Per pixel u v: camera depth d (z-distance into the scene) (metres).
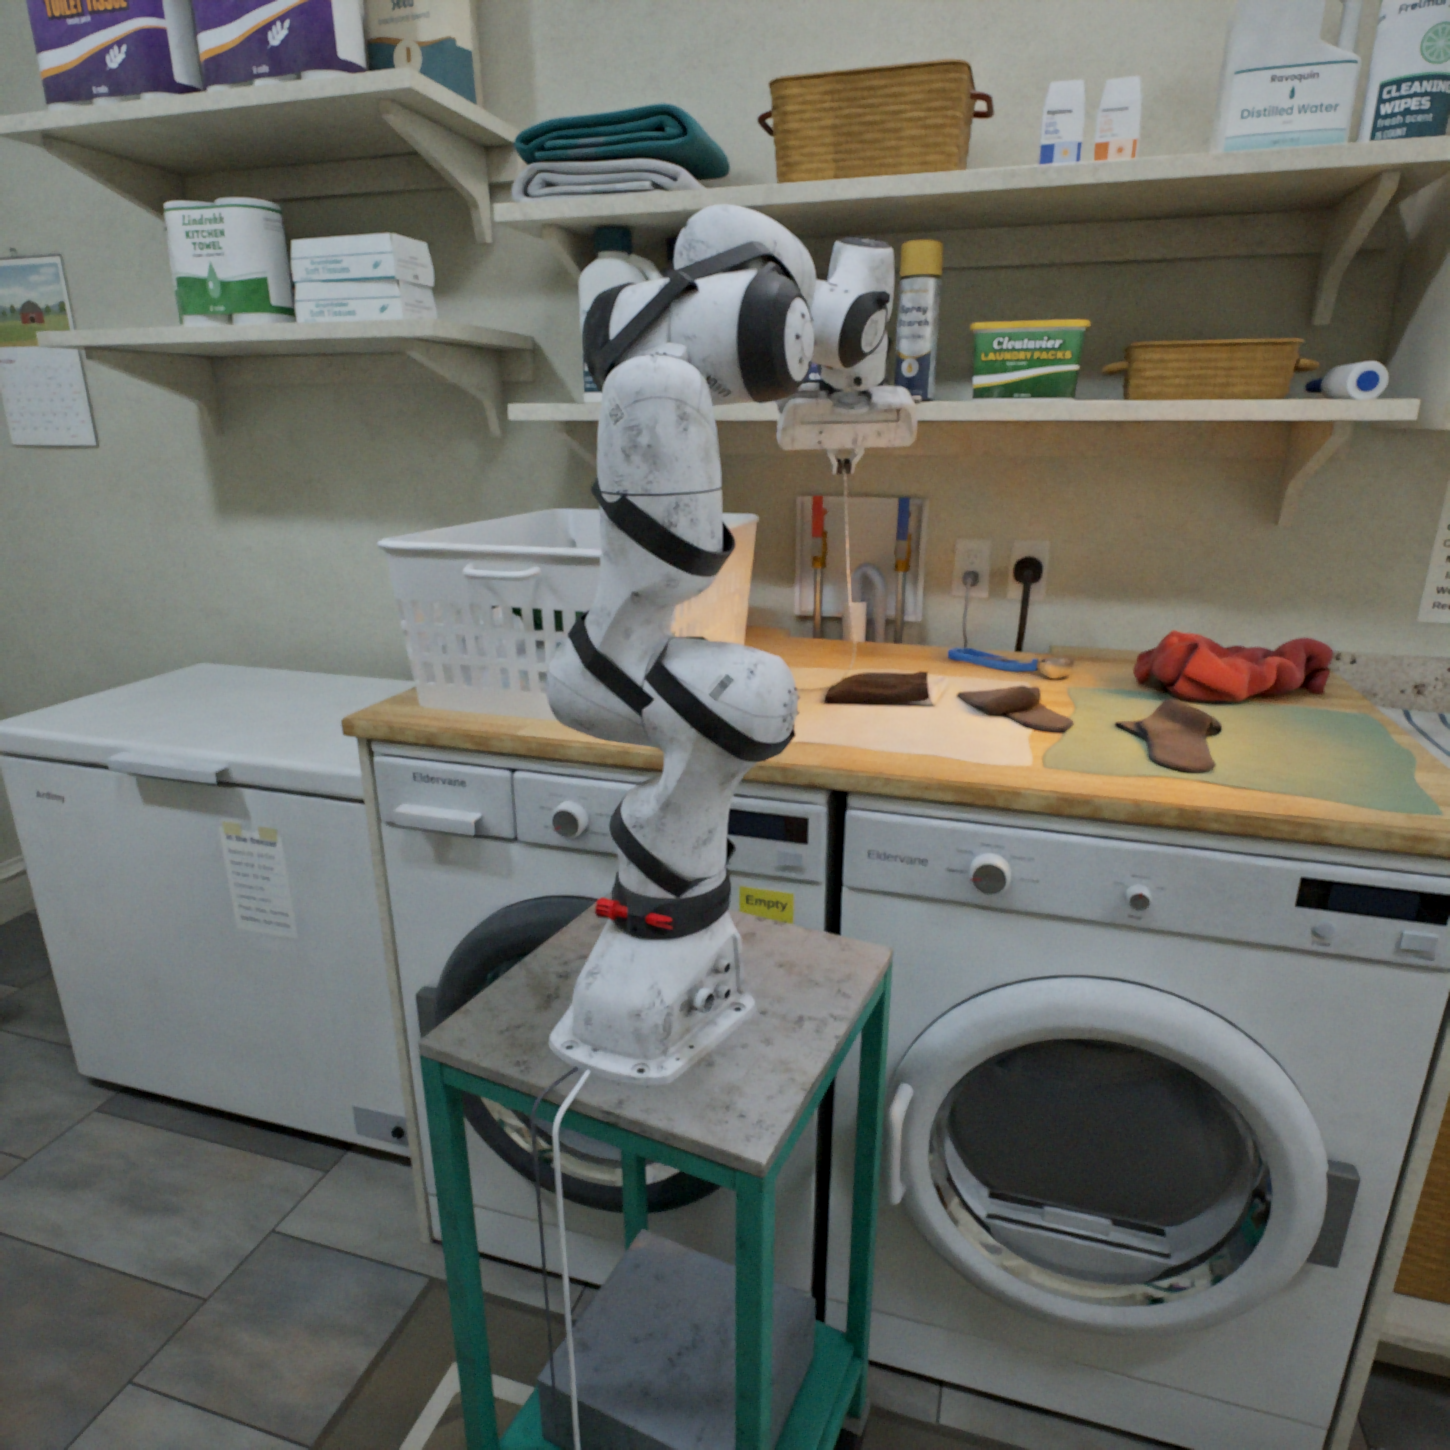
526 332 1.958
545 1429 1.145
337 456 2.177
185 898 1.812
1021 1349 1.376
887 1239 1.384
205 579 2.396
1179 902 1.103
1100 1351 1.333
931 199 1.438
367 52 1.882
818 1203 1.456
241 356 2.152
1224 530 1.691
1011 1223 1.325
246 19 1.635
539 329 1.948
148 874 1.822
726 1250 1.483
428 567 1.333
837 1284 1.438
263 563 2.329
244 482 2.274
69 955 1.966
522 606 1.312
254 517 2.296
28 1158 1.899
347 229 2.006
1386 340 1.540
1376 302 1.529
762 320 0.796
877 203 1.465
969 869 1.157
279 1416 1.406
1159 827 1.092
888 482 1.836
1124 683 1.563
